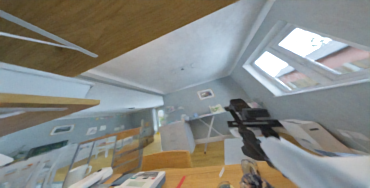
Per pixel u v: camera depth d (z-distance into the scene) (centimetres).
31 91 17.3
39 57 29.5
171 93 289.6
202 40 109.8
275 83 134.8
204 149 158.2
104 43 29.8
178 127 181.6
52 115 23.1
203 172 33.2
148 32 29.6
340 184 5.5
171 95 285.4
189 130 196.4
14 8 18.3
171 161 46.8
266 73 143.3
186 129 182.3
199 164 117.9
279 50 107.5
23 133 239.2
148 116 540.4
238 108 26.9
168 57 126.5
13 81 16.0
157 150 209.2
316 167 6.6
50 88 19.7
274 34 99.9
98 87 164.4
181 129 177.5
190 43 110.1
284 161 10.5
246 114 20.3
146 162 50.1
